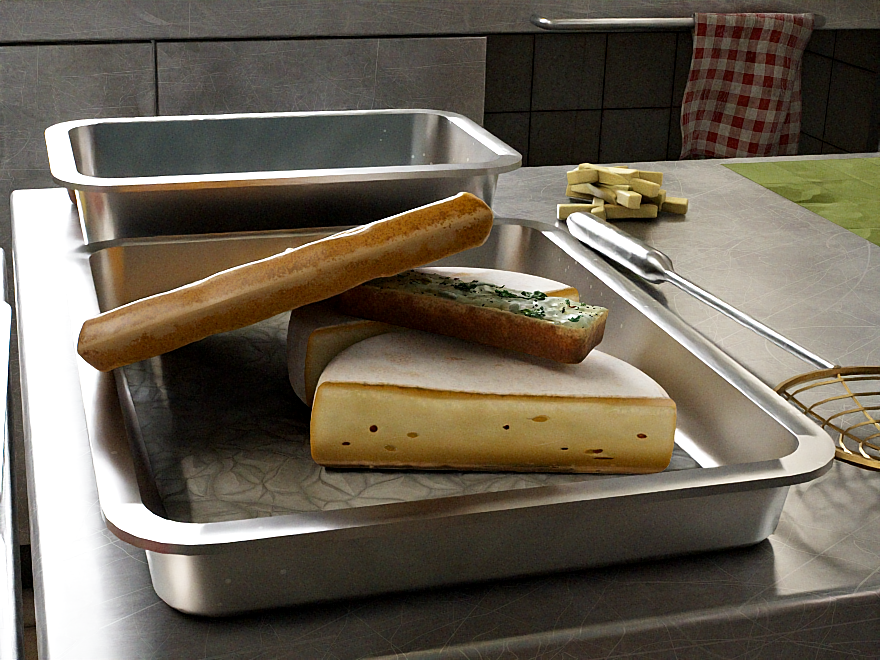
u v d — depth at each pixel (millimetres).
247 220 759
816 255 860
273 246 726
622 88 2738
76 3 1795
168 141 864
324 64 1926
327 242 522
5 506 610
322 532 436
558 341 550
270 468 551
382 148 905
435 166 774
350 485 539
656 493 468
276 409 608
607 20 1956
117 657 437
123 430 500
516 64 2657
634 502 467
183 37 1850
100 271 697
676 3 2037
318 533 436
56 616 458
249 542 430
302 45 1908
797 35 2029
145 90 1867
